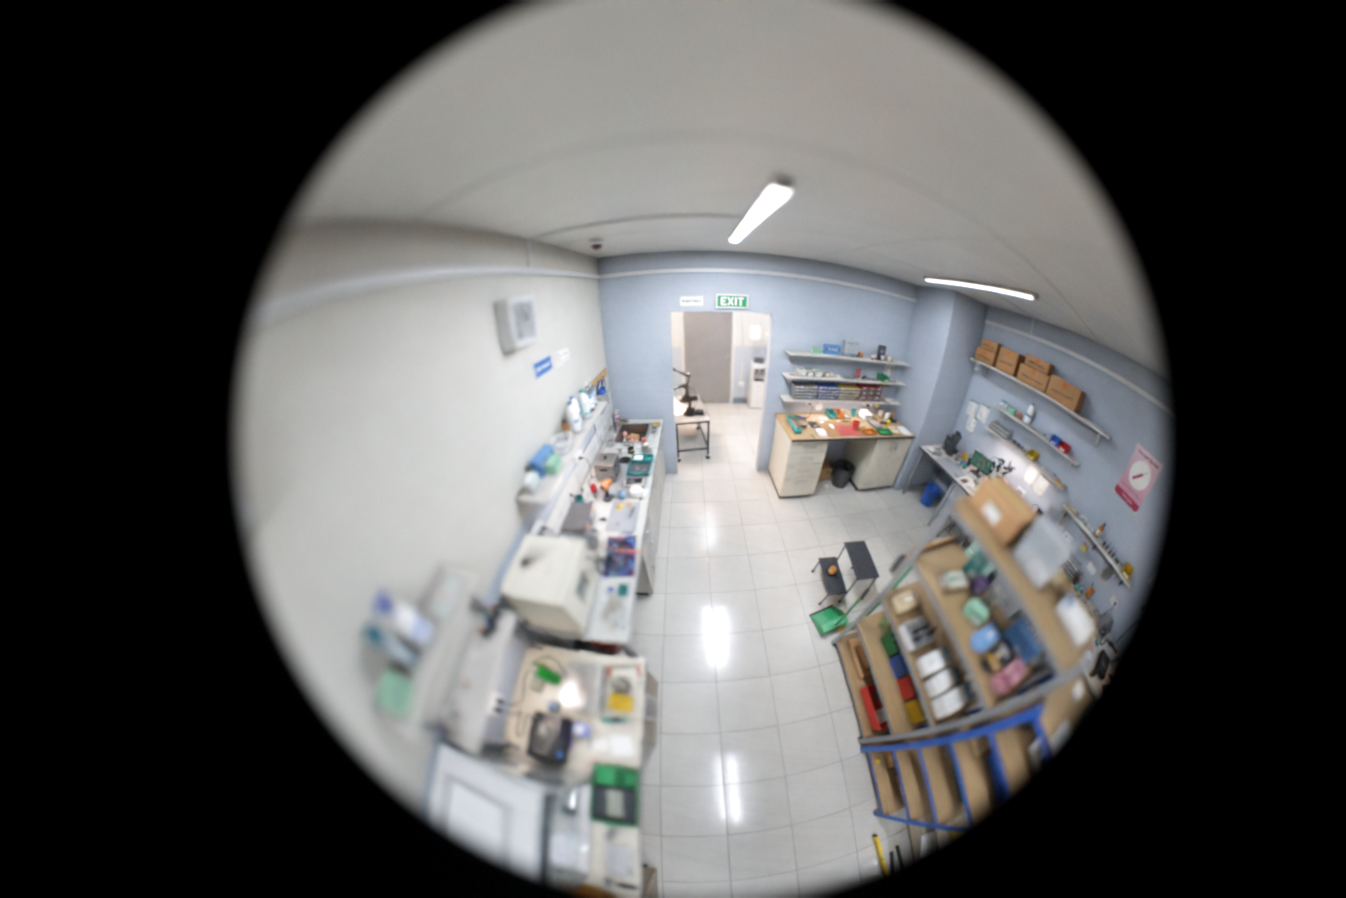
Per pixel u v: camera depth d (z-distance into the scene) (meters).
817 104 0.237
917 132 0.207
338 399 0.286
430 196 0.320
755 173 0.625
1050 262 0.328
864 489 3.286
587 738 0.661
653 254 2.303
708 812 0.592
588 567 1.212
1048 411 1.258
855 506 3.021
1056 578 0.338
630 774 0.536
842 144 0.360
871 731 0.883
